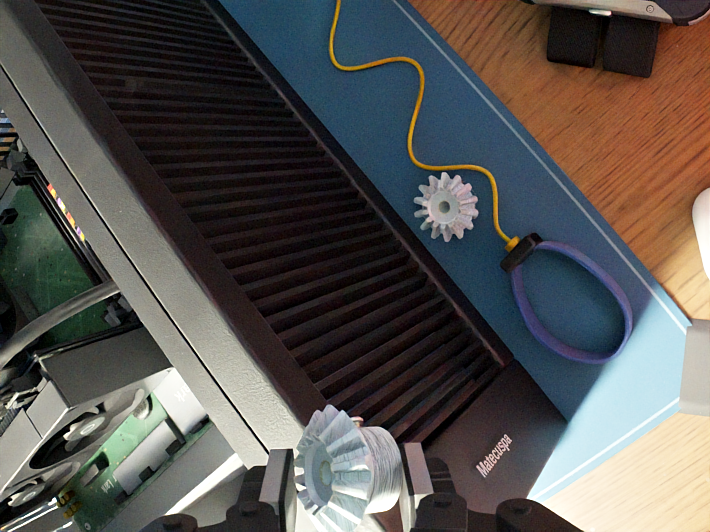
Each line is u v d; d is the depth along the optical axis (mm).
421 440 298
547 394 416
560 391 412
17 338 360
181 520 167
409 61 422
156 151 305
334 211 393
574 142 391
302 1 451
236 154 354
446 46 414
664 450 391
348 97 446
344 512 192
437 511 171
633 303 387
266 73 446
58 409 396
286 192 369
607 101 380
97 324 528
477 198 419
